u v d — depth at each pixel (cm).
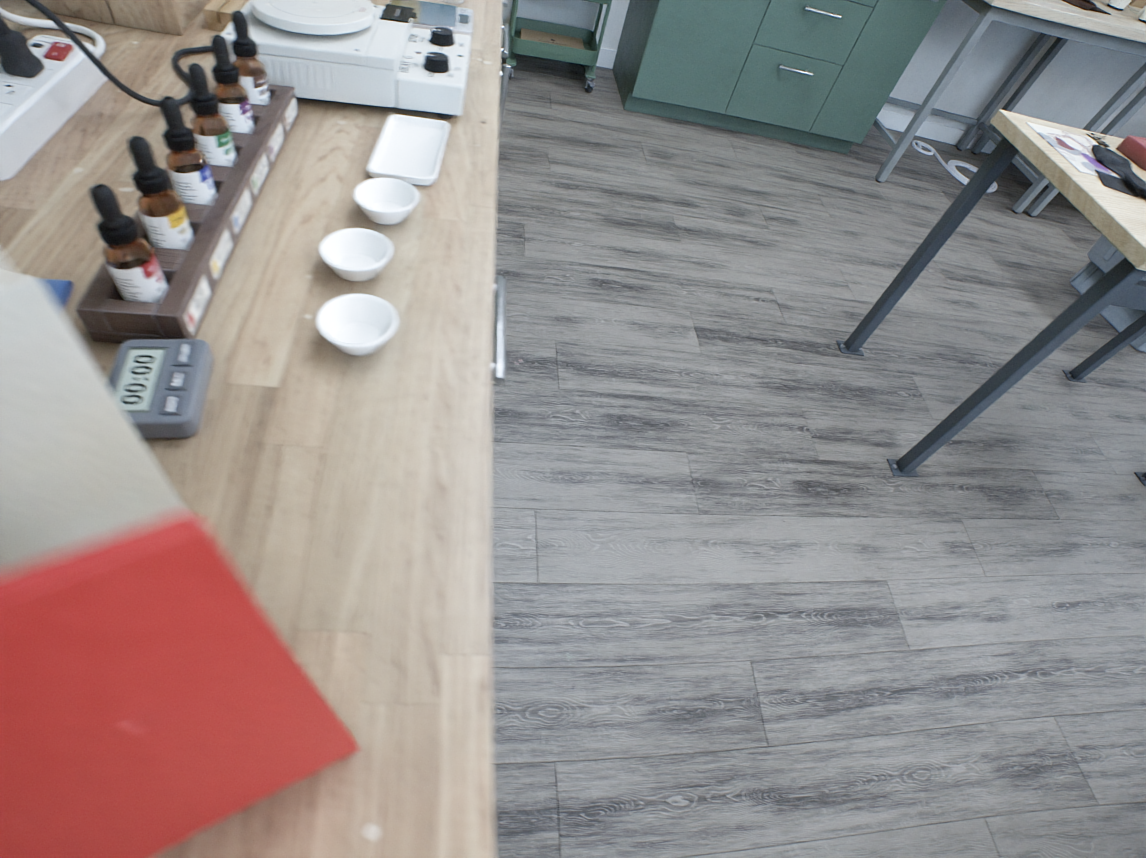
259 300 48.9
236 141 55.9
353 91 67.4
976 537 166.3
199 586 10.1
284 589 35.7
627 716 119.9
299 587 36.0
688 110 283.6
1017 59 314.2
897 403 193.7
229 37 61.3
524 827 104.1
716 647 132.5
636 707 121.3
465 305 53.1
